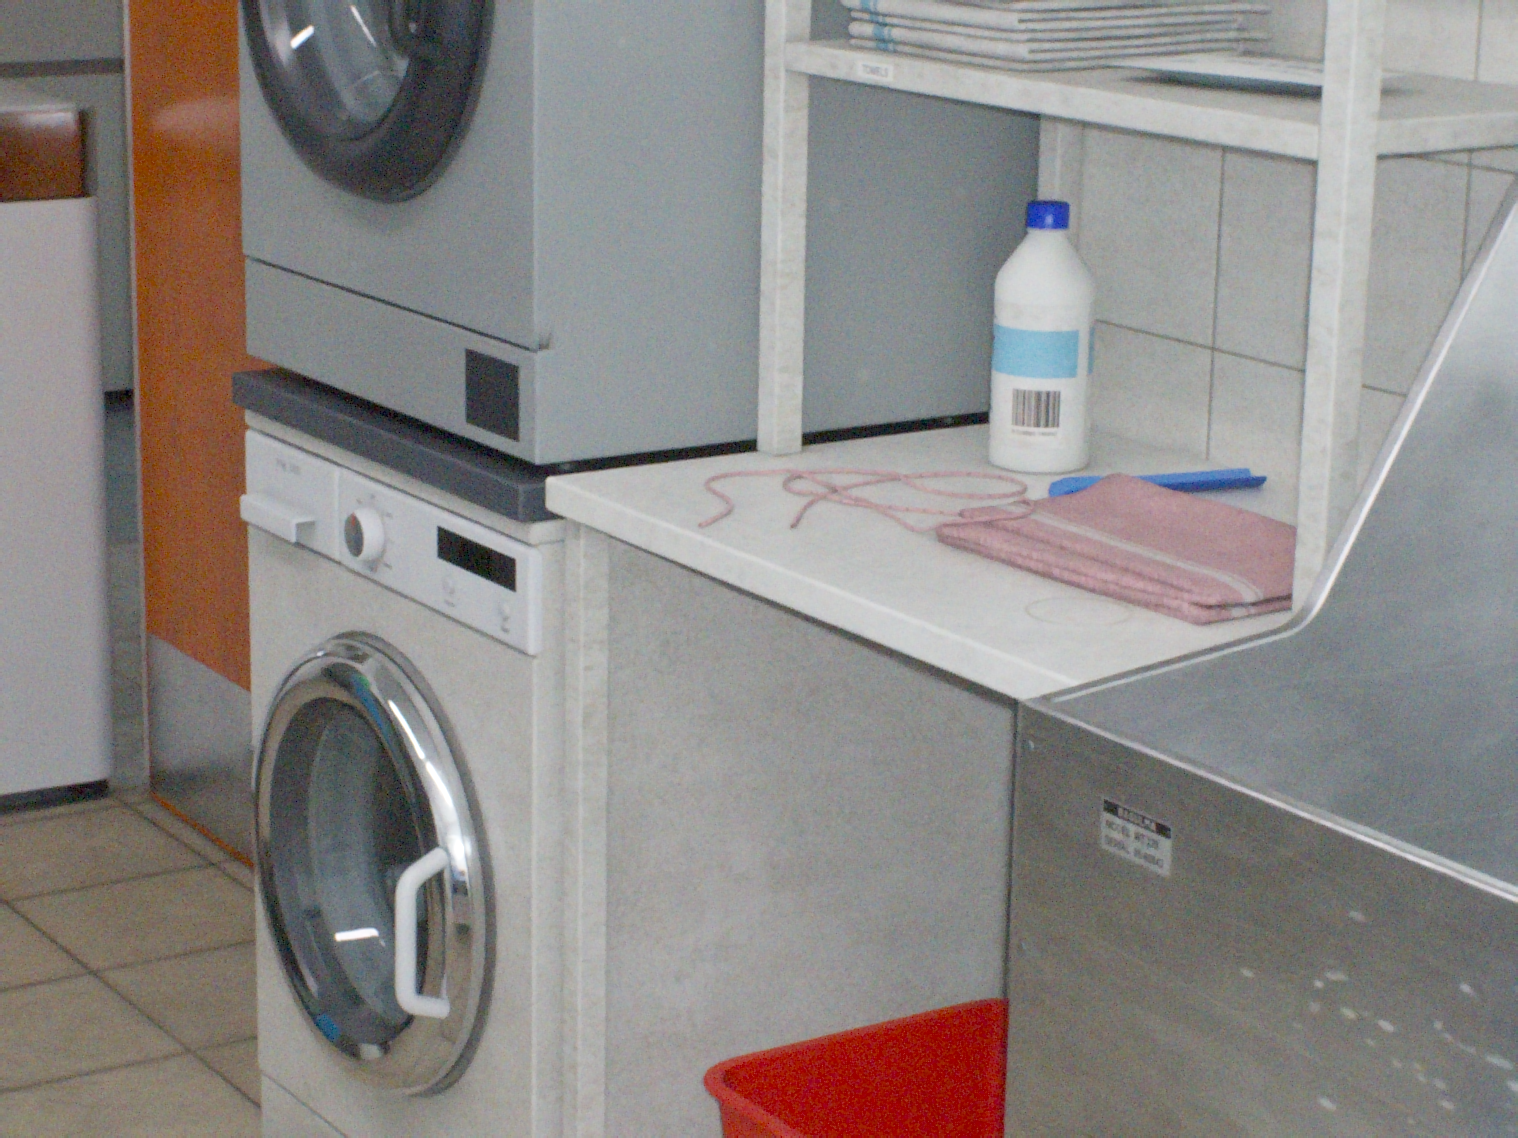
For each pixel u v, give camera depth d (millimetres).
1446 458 2349
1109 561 2558
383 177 3028
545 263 2898
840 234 3064
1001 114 3137
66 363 4693
